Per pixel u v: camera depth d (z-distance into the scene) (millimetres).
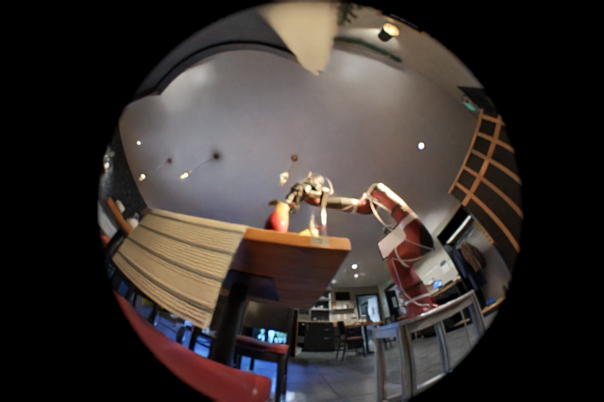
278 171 1994
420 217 2470
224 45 97
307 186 617
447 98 961
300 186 557
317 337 3034
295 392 456
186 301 134
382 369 316
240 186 2174
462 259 1496
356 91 1228
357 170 1931
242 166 1937
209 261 200
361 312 5747
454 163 1597
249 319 845
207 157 1804
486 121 253
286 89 1253
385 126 1471
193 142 1609
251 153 1805
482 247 1265
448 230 2035
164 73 84
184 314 117
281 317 916
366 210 830
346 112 1418
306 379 743
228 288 541
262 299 617
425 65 636
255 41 102
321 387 557
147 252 164
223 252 221
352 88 1209
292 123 1542
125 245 143
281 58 977
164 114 1169
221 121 1461
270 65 1031
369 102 1298
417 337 1938
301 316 3535
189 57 89
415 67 781
